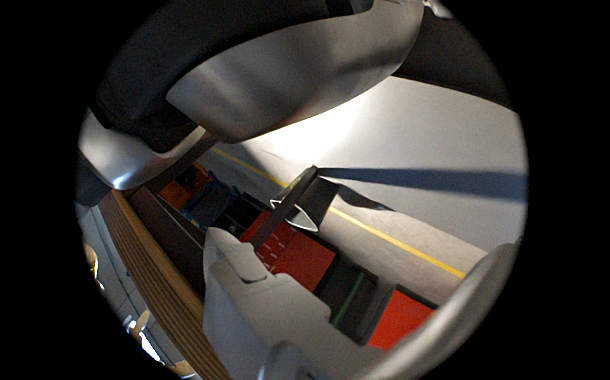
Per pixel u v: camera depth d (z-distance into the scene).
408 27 0.147
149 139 0.121
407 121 0.586
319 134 0.875
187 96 0.077
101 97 0.096
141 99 0.083
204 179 4.243
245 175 2.575
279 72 0.073
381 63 0.114
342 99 0.105
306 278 2.241
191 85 0.071
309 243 2.488
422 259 1.434
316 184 1.197
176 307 0.197
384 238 1.558
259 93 0.075
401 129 0.618
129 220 0.285
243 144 1.890
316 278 2.224
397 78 0.512
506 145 0.438
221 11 0.057
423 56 0.562
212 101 0.077
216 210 3.876
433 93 0.481
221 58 0.065
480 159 0.516
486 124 0.443
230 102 0.077
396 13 0.123
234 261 0.069
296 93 0.080
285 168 1.720
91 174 0.116
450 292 1.531
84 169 0.110
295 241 2.534
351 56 0.089
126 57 0.070
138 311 2.824
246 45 0.064
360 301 2.563
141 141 0.114
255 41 0.065
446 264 1.284
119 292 3.055
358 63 0.095
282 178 1.918
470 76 0.514
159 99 0.092
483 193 0.580
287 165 1.656
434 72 0.576
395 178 0.789
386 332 1.787
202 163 3.699
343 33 0.083
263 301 0.053
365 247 1.919
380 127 0.662
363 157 0.814
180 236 0.310
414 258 1.497
